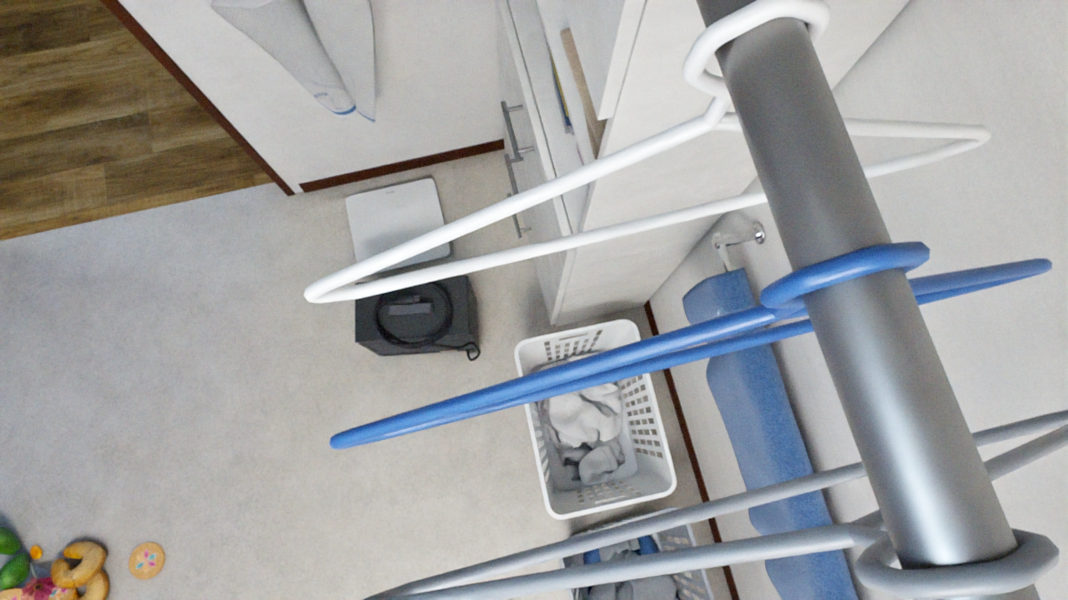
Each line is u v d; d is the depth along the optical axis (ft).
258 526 5.969
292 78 4.938
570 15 2.344
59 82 7.050
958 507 0.520
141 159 6.844
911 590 0.517
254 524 5.973
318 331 6.417
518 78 4.248
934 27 2.007
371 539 5.951
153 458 6.107
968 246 2.078
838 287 0.575
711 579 5.901
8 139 6.880
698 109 2.414
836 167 0.589
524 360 5.802
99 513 5.985
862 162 2.508
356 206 6.650
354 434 1.023
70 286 6.501
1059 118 1.676
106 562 5.884
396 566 5.898
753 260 3.707
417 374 6.324
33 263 6.555
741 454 3.716
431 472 6.101
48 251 6.587
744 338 1.163
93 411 6.207
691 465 6.143
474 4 4.637
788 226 0.613
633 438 6.084
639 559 0.812
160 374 6.298
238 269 6.563
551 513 5.092
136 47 7.166
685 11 1.790
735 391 3.555
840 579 3.060
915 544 0.536
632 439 6.124
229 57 4.548
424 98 5.645
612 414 5.979
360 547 5.934
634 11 1.740
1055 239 1.768
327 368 6.329
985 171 1.943
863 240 0.573
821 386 3.264
